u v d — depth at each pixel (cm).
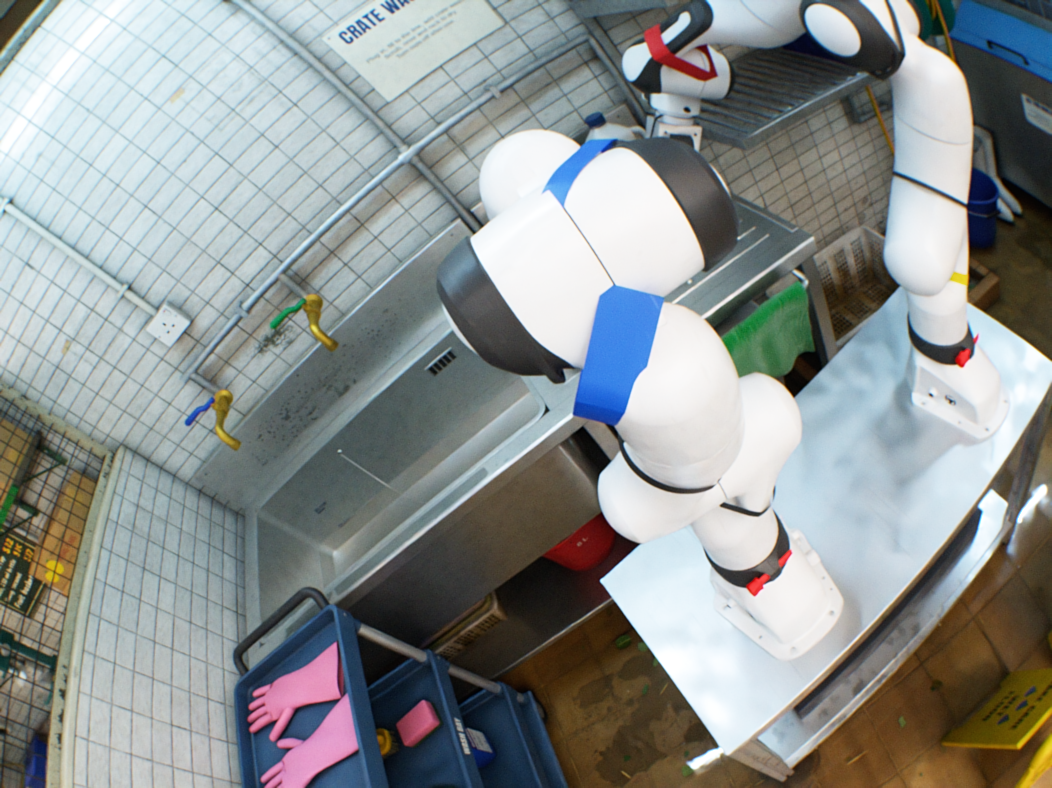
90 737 89.1
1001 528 101.2
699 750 145.6
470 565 136.8
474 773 118.3
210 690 124.5
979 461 66.8
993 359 68.6
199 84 83.6
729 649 83.8
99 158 86.2
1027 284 118.3
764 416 54.7
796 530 77.7
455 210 127.4
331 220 116.9
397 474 171.5
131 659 109.3
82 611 103.7
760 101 91.0
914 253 49.0
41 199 85.7
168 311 118.8
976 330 72.1
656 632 92.5
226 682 130.5
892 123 120.3
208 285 121.4
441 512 115.2
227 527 166.1
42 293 102.9
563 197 31.5
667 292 35.4
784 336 97.1
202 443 152.9
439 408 159.3
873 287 158.1
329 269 129.6
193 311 124.8
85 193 90.8
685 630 89.6
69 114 73.6
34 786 207.7
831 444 85.6
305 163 107.7
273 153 103.2
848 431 84.4
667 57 56.5
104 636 106.0
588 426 109.9
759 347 97.3
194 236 111.0
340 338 142.2
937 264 47.7
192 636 129.6
